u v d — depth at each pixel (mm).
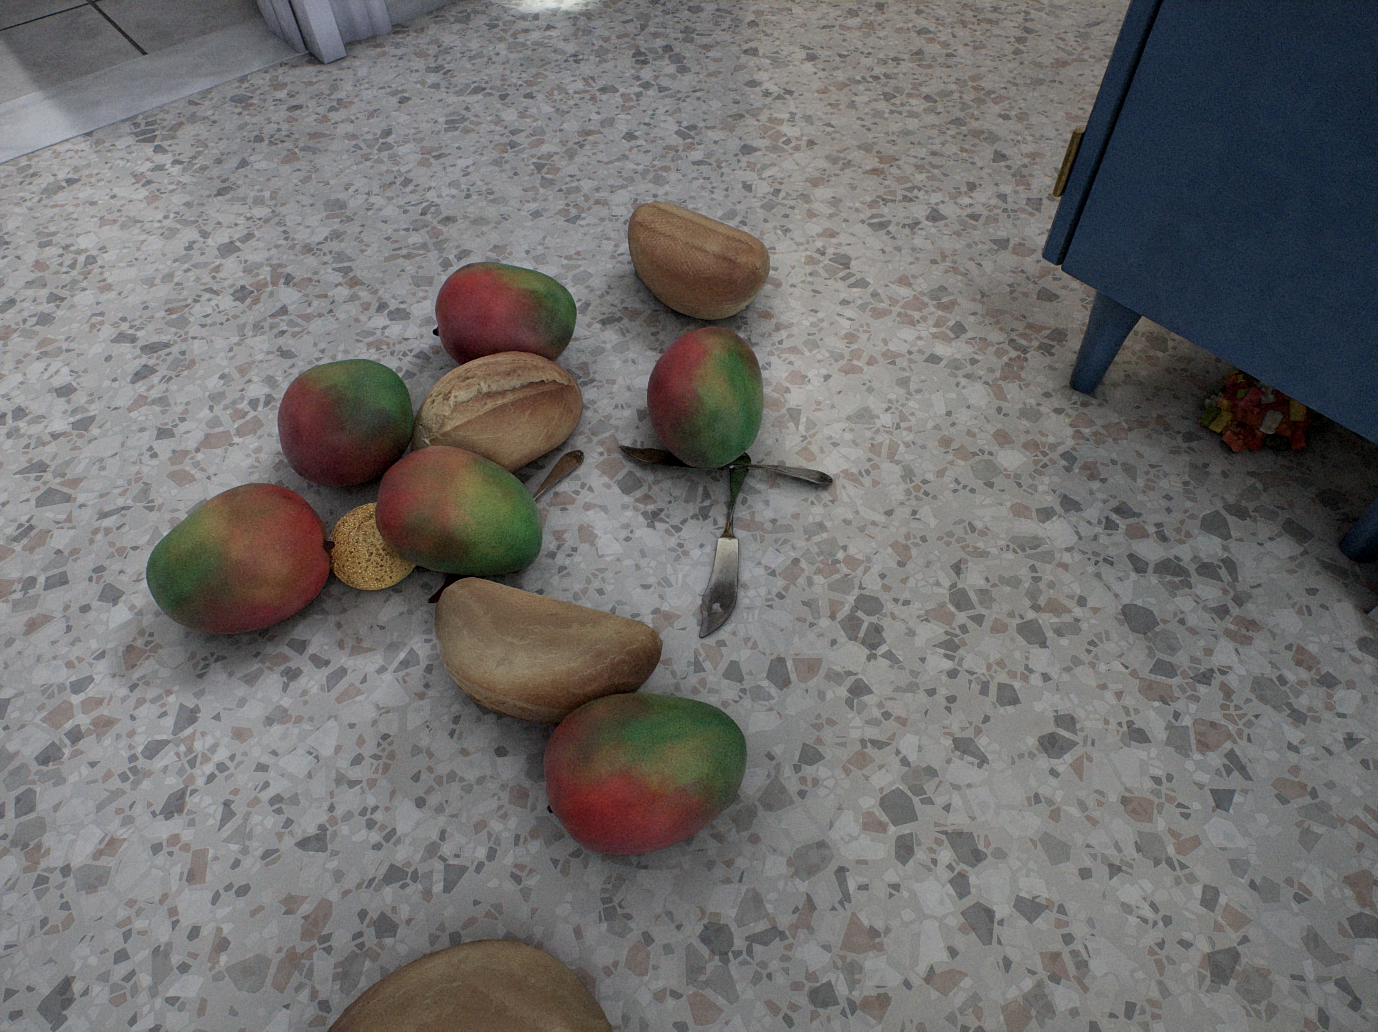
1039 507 719
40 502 744
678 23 1210
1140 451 752
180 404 808
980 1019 509
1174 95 571
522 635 549
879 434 769
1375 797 578
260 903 554
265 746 614
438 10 1246
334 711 628
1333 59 498
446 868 563
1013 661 639
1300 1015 507
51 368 839
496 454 701
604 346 842
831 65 1137
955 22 1194
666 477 746
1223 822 570
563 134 1057
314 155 1040
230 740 617
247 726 623
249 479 754
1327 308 570
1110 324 724
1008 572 684
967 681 631
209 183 1011
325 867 565
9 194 1004
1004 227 934
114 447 779
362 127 1074
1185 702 618
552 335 774
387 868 564
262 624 640
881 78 1115
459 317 759
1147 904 543
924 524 712
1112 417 775
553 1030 430
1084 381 782
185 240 950
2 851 577
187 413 801
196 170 1026
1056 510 717
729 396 687
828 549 700
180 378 828
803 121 1062
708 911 545
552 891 554
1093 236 667
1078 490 729
